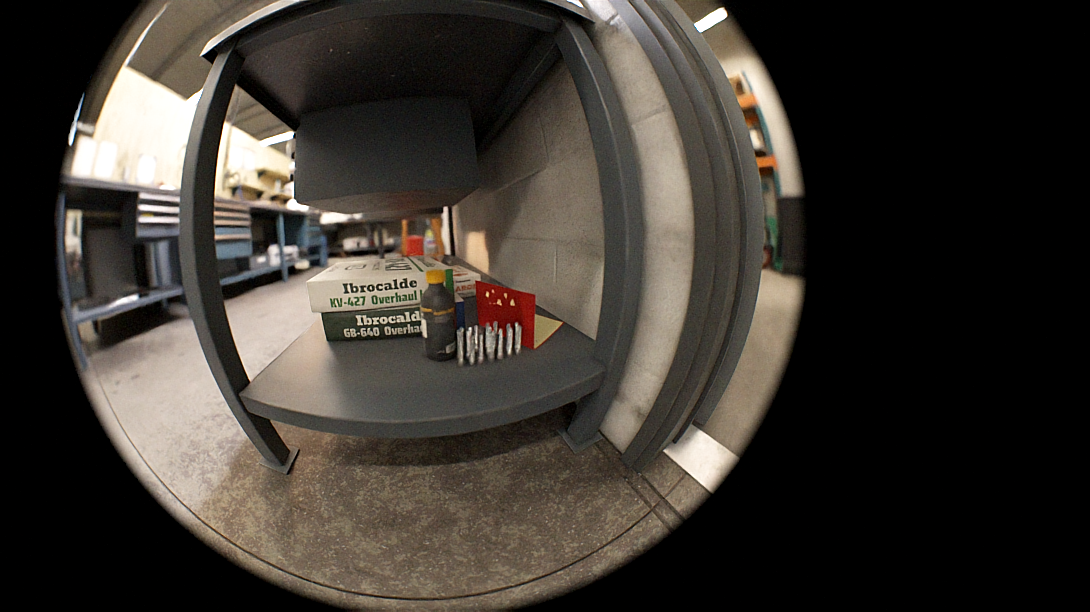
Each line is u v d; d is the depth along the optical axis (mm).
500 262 923
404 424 211
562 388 223
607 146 223
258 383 236
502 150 775
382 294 443
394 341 436
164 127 673
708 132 79
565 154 415
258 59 253
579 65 218
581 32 196
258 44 188
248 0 849
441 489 209
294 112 515
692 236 138
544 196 535
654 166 191
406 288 454
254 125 4350
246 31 165
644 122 186
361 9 195
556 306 501
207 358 182
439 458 288
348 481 213
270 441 210
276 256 2156
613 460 155
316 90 443
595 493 106
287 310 1203
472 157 584
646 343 206
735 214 72
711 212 99
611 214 240
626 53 156
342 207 763
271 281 2167
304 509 117
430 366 336
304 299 1472
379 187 572
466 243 1597
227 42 156
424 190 594
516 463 244
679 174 148
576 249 418
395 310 446
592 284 364
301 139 548
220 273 1566
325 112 549
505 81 481
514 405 217
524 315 357
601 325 258
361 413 218
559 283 489
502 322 413
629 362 235
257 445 193
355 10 194
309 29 206
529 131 553
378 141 565
